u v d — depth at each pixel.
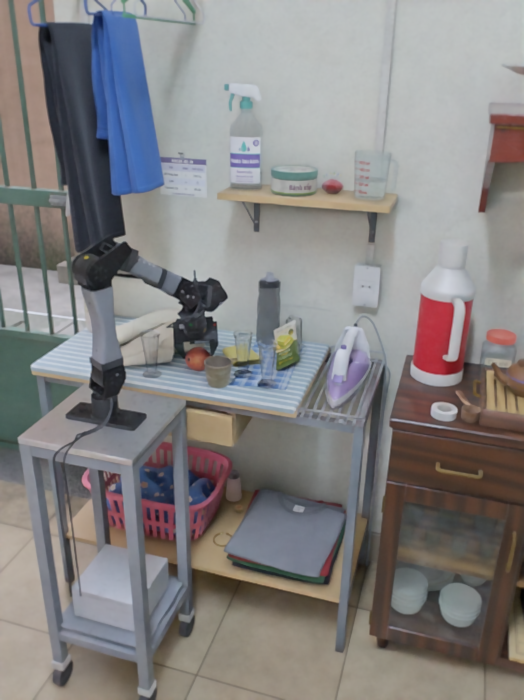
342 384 1.742
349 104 1.786
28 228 5.307
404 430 1.657
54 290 4.947
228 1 1.775
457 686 1.895
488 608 1.787
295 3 1.728
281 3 1.738
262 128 1.881
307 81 1.795
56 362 1.908
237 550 1.995
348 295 2.001
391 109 1.760
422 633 1.896
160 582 1.867
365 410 1.743
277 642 2.026
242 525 2.105
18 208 5.261
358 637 2.048
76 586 1.790
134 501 1.511
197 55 1.854
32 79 4.796
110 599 1.754
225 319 2.158
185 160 1.983
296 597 2.195
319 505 2.214
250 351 1.956
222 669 1.934
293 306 2.068
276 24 1.762
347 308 2.018
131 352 1.940
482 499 1.663
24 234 5.341
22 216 5.280
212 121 1.915
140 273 1.531
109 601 1.758
